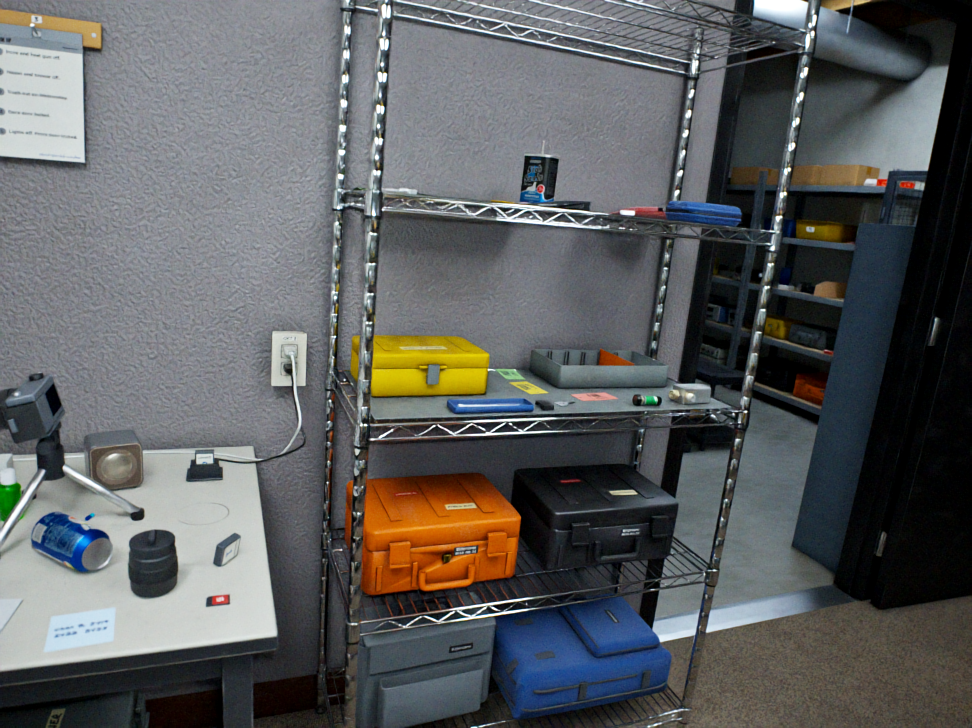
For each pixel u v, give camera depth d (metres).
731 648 2.123
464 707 1.553
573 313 1.713
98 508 1.140
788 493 3.473
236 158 1.339
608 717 1.617
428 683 1.494
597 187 1.651
